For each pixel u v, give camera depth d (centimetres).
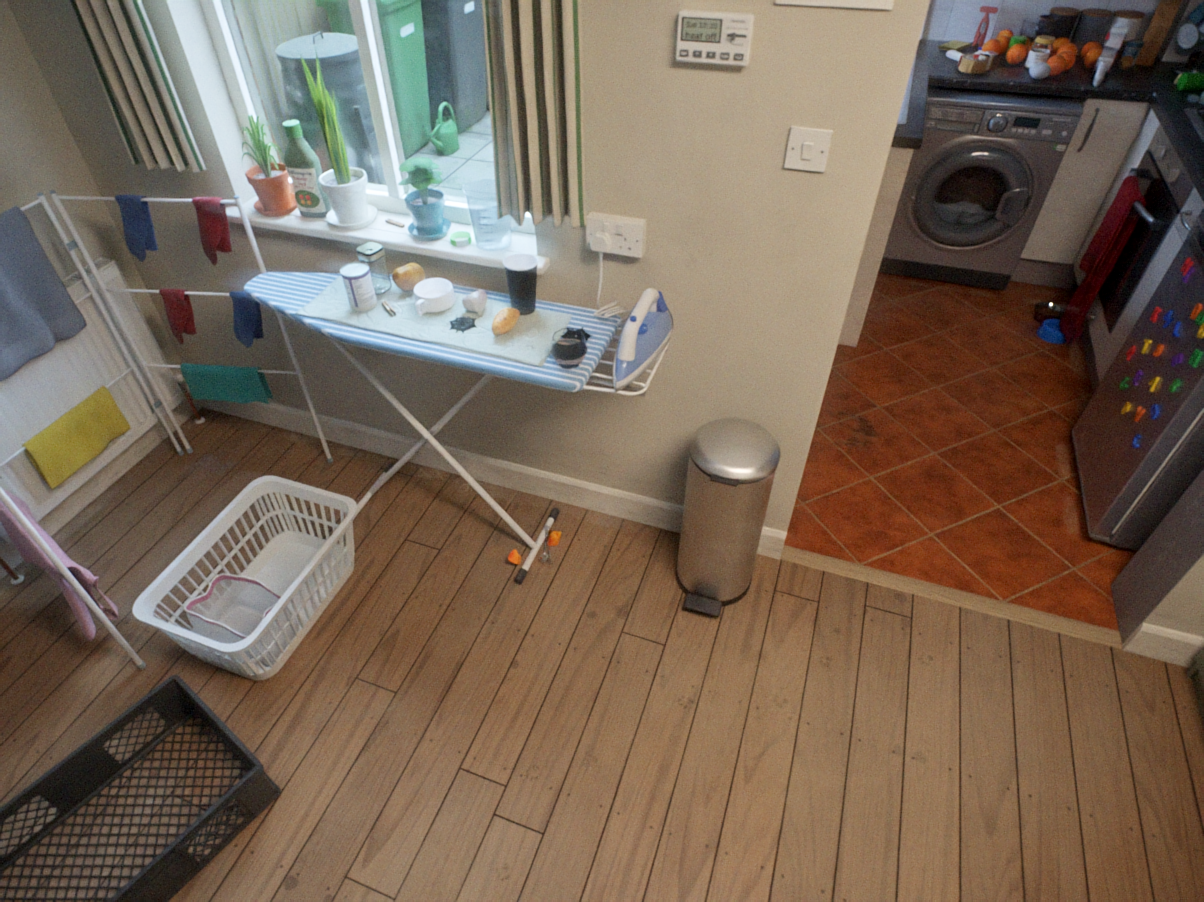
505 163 170.8
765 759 189.8
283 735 198.4
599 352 178.0
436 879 171.4
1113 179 311.8
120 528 255.9
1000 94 309.2
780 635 216.7
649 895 167.6
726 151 160.3
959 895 165.8
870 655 211.0
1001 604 221.9
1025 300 346.2
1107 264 283.6
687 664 210.6
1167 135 263.0
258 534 238.1
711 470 188.1
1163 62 313.7
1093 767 185.9
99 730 201.0
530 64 151.3
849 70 141.8
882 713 198.1
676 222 175.5
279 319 233.7
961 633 215.4
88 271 238.2
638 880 170.0
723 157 161.4
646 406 217.2
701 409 210.3
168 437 291.1
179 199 209.3
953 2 337.8
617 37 153.2
